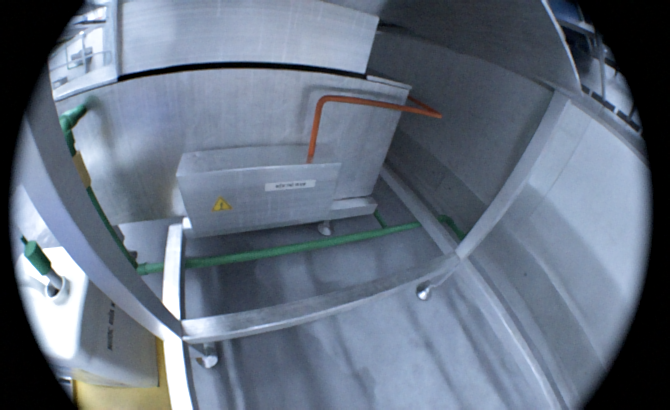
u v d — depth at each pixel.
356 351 0.590
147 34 0.224
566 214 0.452
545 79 0.279
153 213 0.461
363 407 0.461
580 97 0.219
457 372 0.555
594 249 0.356
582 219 0.398
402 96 0.509
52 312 0.145
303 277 0.754
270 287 0.699
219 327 0.349
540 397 0.284
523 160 0.394
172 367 0.265
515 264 0.636
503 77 0.571
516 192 0.425
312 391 0.480
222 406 0.390
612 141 0.269
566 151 0.427
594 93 0.170
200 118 0.373
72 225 0.103
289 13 0.307
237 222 0.481
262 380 0.475
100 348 0.199
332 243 0.679
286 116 0.447
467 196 0.829
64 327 0.145
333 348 0.587
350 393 0.489
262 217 0.500
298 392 0.471
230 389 0.433
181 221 0.804
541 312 0.516
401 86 0.487
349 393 0.489
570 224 0.440
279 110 0.432
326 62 0.404
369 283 0.494
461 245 0.598
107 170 0.333
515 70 0.356
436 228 0.691
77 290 0.197
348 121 0.512
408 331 0.663
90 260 0.131
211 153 0.415
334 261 0.832
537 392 0.299
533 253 0.572
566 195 0.448
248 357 0.515
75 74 2.064
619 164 0.259
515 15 0.130
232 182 0.407
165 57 0.272
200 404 0.374
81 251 0.120
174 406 0.215
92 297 0.226
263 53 0.348
